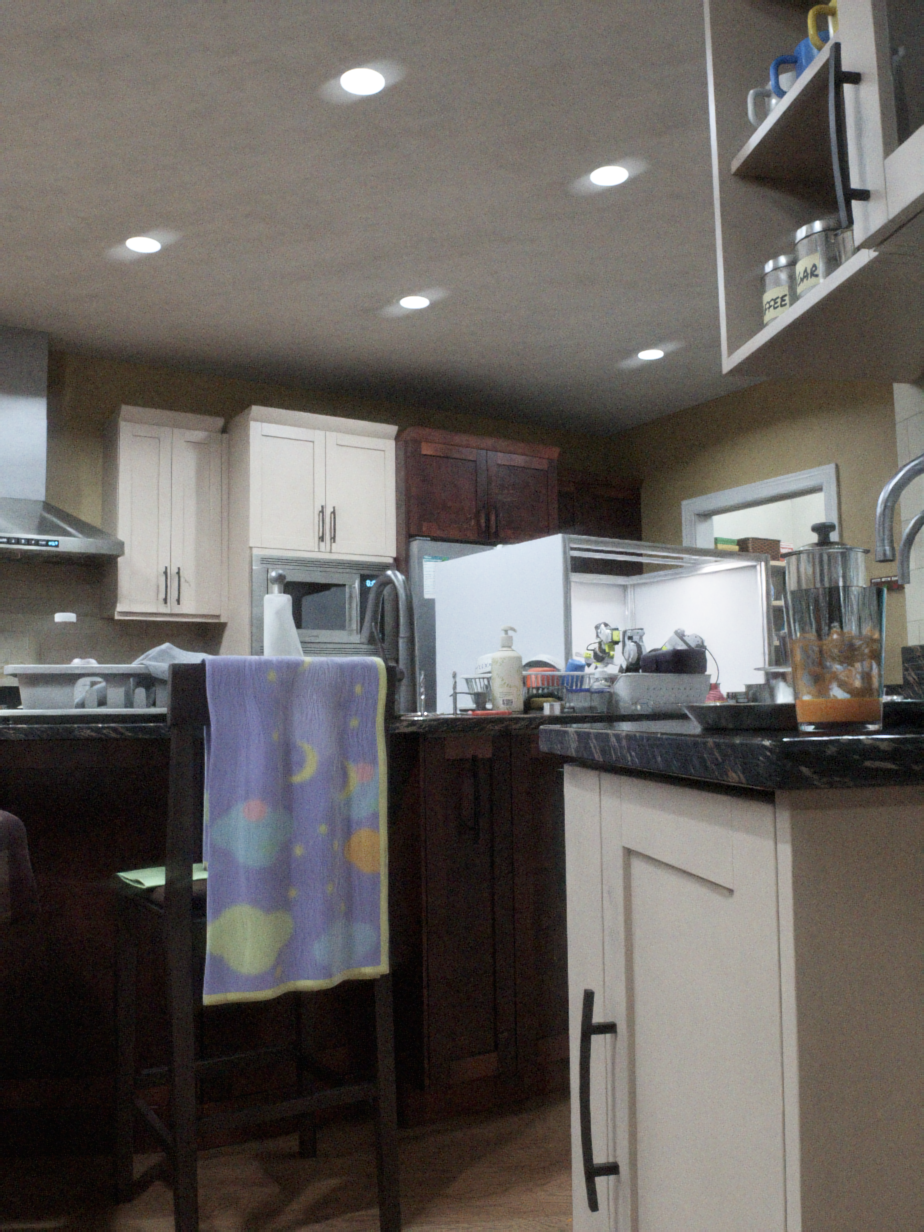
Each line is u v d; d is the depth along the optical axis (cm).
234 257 404.5
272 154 329.0
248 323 474.6
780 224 149.5
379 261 411.0
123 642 510.5
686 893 80.2
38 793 223.0
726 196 148.5
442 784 230.8
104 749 224.3
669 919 83.9
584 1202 105.2
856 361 142.2
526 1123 232.0
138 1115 187.3
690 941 79.4
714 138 149.7
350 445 517.5
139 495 488.9
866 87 103.8
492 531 544.3
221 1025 223.4
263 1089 227.0
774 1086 63.4
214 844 170.3
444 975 227.1
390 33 269.7
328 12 260.7
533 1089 248.1
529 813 242.4
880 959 61.9
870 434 511.6
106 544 461.1
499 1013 233.7
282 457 498.6
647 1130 88.8
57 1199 196.0
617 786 94.9
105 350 505.6
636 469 658.6
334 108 304.0
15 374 469.3
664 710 298.3
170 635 523.2
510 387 577.3
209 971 167.3
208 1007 222.2
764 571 479.4
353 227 381.2
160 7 256.9
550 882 245.0
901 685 490.3
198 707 173.0
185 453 502.3
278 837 173.7
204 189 350.4
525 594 435.0
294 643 248.3
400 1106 230.8
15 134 312.7
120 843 223.7
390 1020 188.1
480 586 463.6
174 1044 167.6
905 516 153.7
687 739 71.3
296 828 177.4
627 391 587.4
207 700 172.3
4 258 399.5
